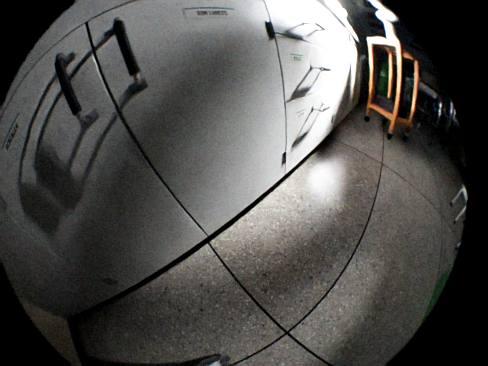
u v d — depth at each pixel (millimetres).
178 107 188
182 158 239
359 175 498
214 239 495
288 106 331
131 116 152
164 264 357
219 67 183
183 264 445
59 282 114
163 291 375
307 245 389
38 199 75
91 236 179
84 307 194
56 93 50
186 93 182
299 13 145
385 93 842
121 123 147
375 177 453
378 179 438
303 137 464
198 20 108
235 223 523
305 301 267
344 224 386
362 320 128
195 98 195
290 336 200
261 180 427
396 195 337
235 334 243
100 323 220
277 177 482
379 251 254
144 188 220
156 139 194
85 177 141
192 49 141
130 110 146
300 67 275
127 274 282
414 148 416
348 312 179
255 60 205
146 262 307
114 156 162
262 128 317
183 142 225
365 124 800
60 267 122
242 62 196
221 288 363
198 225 381
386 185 397
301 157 532
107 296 262
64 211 124
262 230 476
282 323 239
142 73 126
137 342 201
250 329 248
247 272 384
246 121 279
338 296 234
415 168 333
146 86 140
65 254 135
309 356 121
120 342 176
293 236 427
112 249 223
